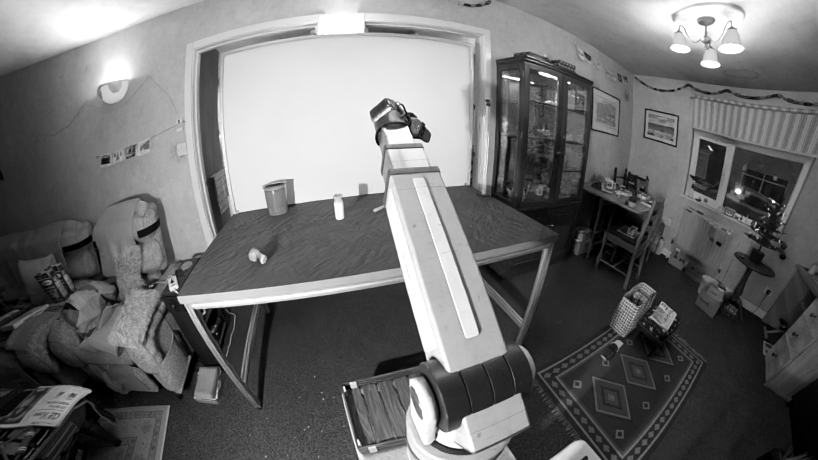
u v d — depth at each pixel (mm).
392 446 725
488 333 354
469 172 1815
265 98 1196
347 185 1586
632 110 2469
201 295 659
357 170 1570
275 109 1246
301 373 1263
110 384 510
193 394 892
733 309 1015
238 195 1354
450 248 419
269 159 1351
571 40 1781
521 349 344
